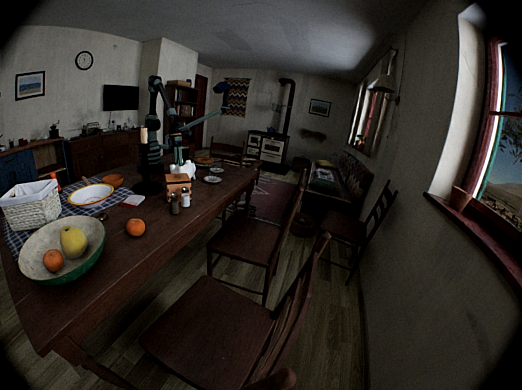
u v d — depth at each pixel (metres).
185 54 2.827
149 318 0.905
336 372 0.734
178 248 0.662
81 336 0.269
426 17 0.606
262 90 4.354
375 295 1.045
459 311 0.349
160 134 3.059
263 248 1.038
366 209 1.769
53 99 1.374
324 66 2.992
